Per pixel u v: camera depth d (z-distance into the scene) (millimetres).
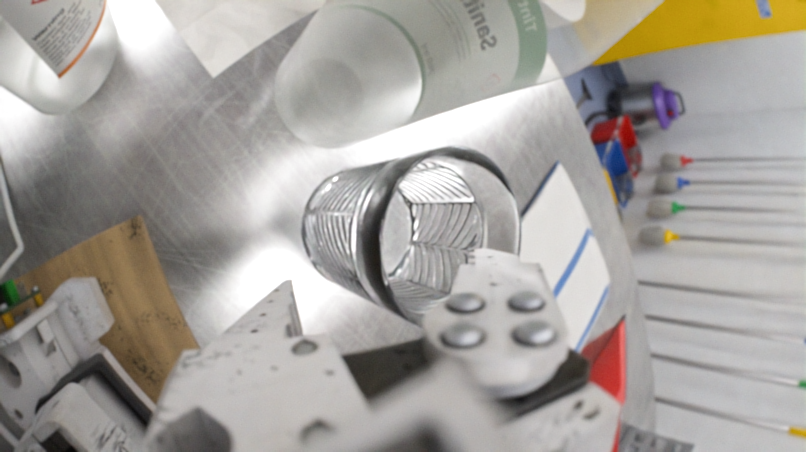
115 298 148
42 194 127
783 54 958
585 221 375
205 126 184
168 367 163
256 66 197
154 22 158
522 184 323
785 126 1118
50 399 67
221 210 192
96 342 136
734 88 1465
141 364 154
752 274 953
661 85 1822
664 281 1354
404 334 260
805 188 851
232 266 196
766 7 716
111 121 151
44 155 126
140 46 155
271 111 204
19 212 117
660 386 1015
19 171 116
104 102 147
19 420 61
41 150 125
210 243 189
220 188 191
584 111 2008
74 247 134
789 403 485
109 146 152
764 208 1002
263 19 196
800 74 915
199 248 185
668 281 1335
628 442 580
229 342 67
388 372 51
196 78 178
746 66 1272
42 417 54
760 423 520
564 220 350
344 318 234
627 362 521
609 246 431
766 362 670
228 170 193
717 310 1019
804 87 933
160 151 170
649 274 1452
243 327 76
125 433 87
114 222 157
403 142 254
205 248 187
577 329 381
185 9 167
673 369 1021
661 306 1278
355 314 238
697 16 1114
